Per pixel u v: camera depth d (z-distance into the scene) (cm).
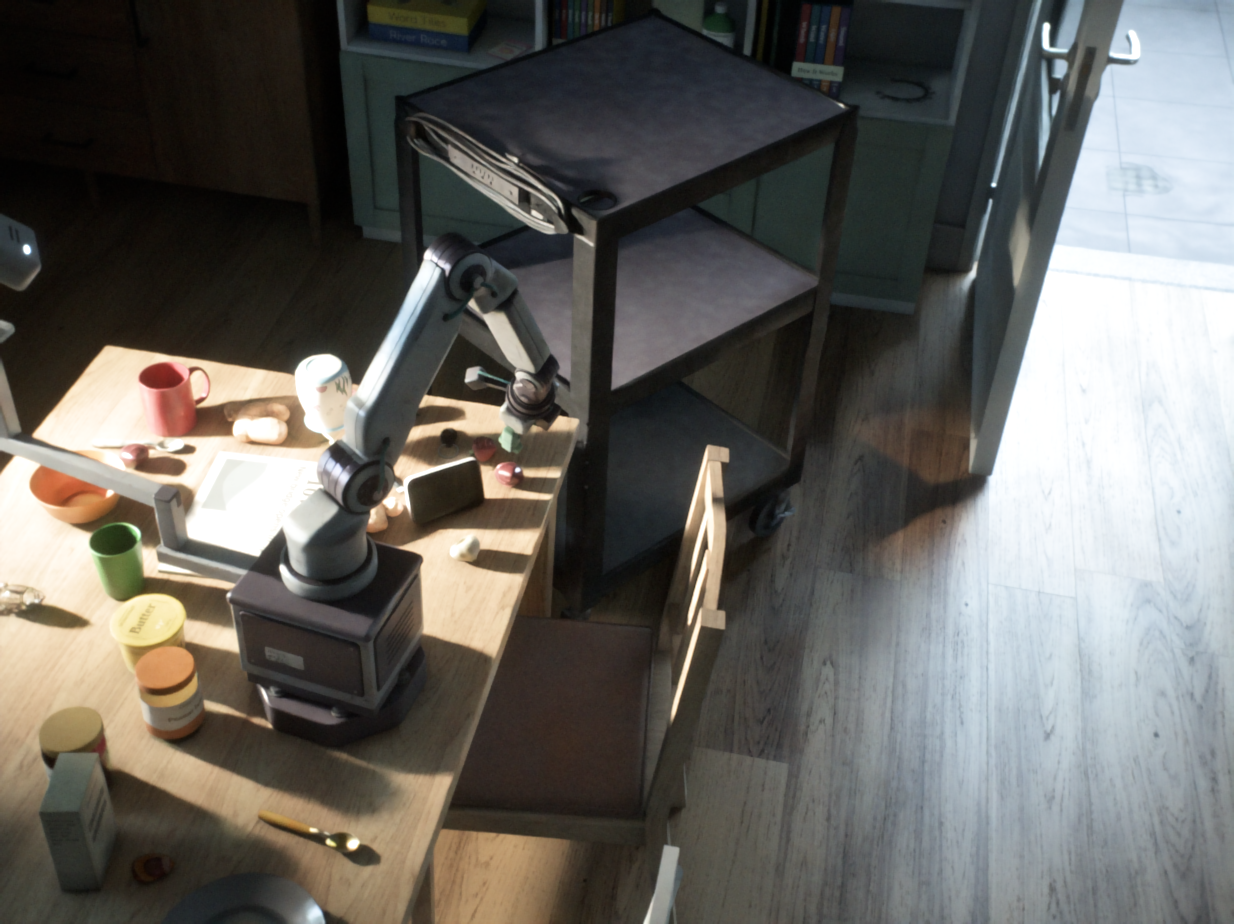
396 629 198.1
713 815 288.7
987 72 403.5
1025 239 332.7
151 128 418.3
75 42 406.5
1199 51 556.1
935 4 363.6
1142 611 335.3
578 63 296.3
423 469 247.6
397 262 433.5
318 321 409.6
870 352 407.3
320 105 413.6
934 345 410.8
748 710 308.9
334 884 187.0
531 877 276.9
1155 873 283.3
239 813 194.6
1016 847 286.1
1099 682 318.7
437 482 235.7
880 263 406.7
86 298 413.6
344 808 195.6
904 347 409.6
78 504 237.4
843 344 409.8
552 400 210.6
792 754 300.6
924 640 325.9
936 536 351.6
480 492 240.0
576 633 261.6
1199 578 344.1
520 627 262.2
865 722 307.7
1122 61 303.3
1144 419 388.5
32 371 387.9
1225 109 521.7
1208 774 301.5
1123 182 482.1
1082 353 410.0
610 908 272.5
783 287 307.9
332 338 403.8
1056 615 333.3
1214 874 283.9
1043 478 369.1
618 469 335.8
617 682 252.9
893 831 287.6
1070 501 362.9
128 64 407.3
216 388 262.3
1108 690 317.1
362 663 193.3
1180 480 370.3
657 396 357.1
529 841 282.8
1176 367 406.3
